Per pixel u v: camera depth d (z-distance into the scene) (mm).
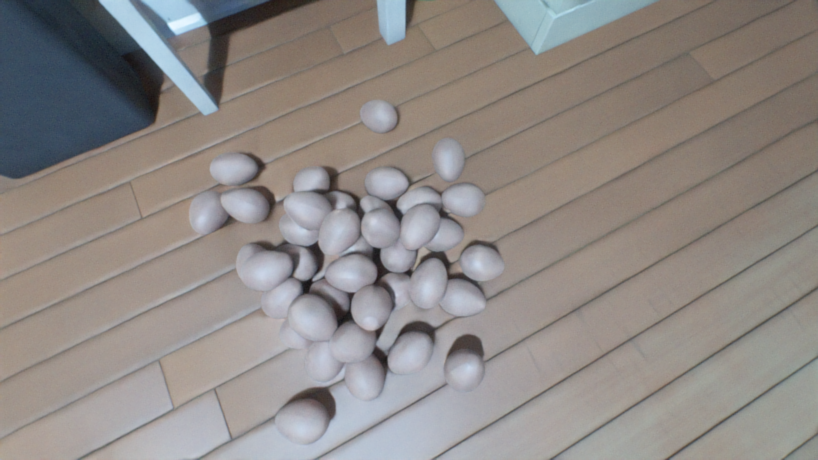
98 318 569
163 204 625
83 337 561
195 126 671
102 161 648
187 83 599
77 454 515
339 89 697
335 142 664
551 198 636
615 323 575
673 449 524
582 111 689
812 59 730
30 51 469
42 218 620
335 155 657
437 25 745
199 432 524
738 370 556
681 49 734
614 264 603
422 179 649
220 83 699
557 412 537
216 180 605
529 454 520
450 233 559
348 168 650
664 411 538
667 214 630
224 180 595
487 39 736
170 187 635
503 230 618
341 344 464
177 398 537
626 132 676
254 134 667
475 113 685
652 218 627
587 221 624
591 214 628
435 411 536
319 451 519
